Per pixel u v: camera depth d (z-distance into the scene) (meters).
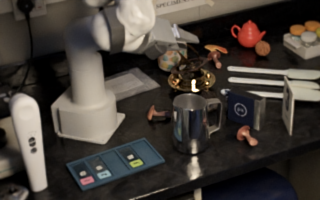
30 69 1.724
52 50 1.745
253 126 1.502
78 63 1.414
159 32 1.246
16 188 1.269
